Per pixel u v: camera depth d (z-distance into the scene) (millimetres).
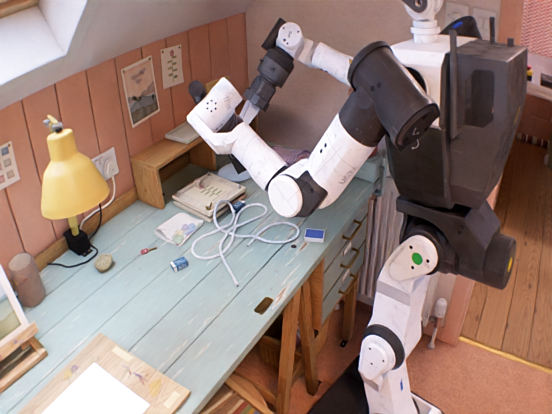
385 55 715
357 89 746
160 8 1306
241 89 2022
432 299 1903
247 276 1257
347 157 796
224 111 972
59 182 784
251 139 944
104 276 1262
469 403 1766
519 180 3290
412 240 1002
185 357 1029
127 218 1502
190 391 951
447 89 774
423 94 690
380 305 1201
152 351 1042
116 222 1484
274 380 1933
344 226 1450
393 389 1315
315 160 840
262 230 1418
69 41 1057
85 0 955
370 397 1390
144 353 1036
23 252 1146
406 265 1036
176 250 1356
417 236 1003
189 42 1650
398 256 1043
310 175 853
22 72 992
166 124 1664
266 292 1204
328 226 1439
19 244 1212
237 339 1074
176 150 1540
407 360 1989
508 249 894
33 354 993
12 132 1104
